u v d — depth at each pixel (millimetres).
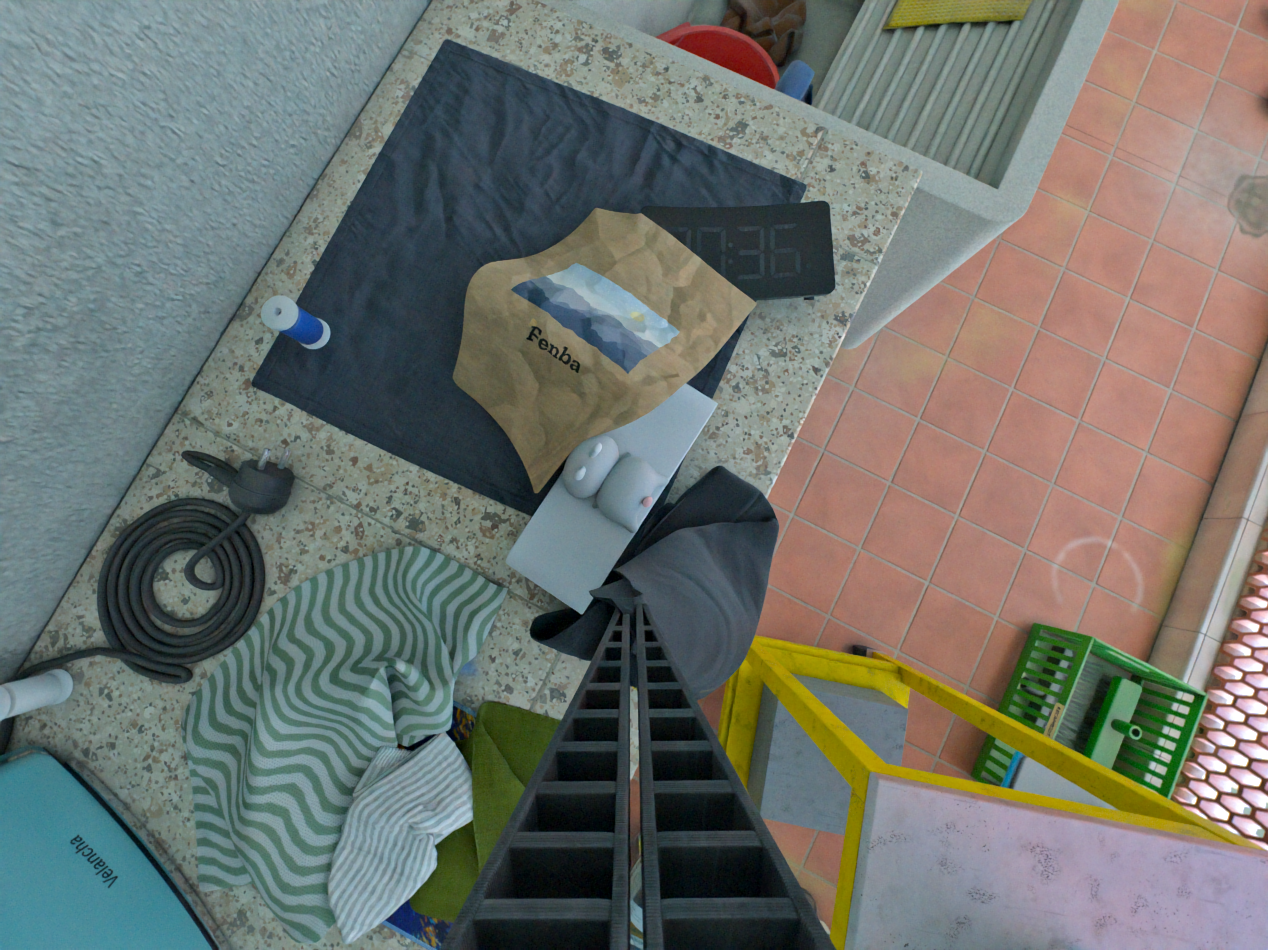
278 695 324
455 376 382
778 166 406
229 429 387
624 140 409
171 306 353
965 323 1317
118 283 316
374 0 384
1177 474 1264
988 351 1308
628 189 404
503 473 379
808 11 791
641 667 110
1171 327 1309
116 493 379
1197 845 428
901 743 899
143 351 350
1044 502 1263
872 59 566
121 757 360
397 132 413
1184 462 1267
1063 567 1243
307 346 387
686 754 83
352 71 396
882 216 399
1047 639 1161
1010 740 714
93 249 296
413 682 329
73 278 294
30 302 281
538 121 412
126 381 349
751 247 365
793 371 386
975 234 462
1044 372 1299
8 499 315
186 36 289
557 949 56
